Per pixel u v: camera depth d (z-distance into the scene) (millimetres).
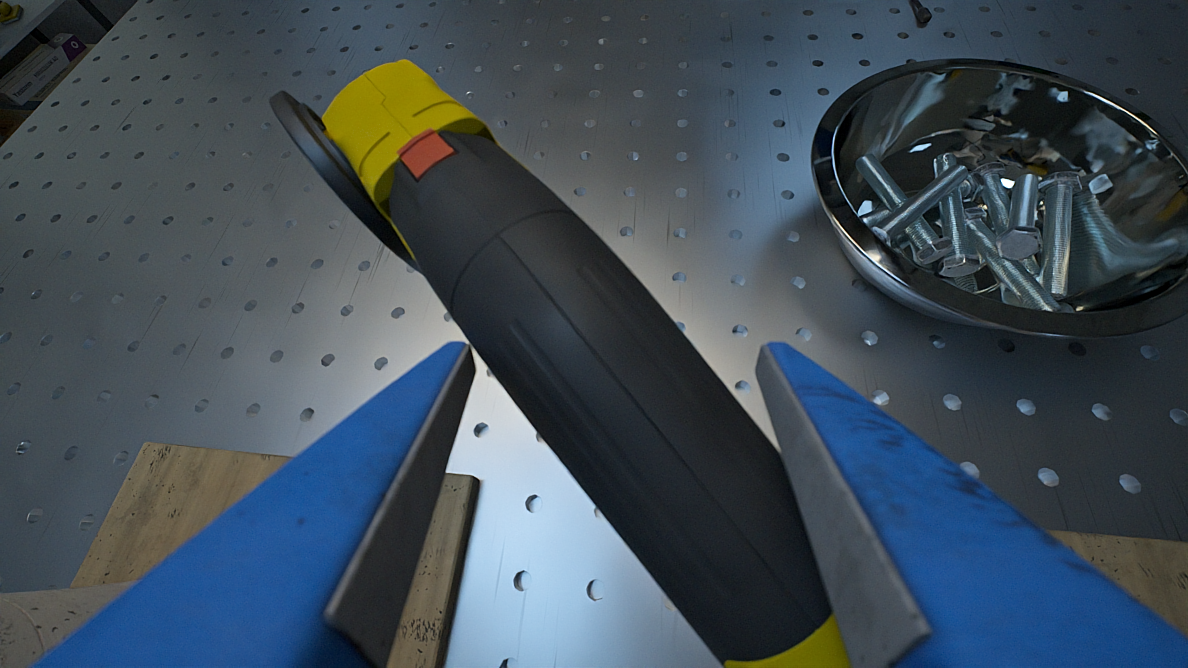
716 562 79
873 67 498
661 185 448
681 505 79
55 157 558
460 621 296
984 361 342
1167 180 318
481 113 521
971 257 353
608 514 88
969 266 353
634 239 421
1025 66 368
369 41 608
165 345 415
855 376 346
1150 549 266
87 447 376
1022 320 271
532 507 335
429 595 290
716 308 382
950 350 348
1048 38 495
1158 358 332
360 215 137
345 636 52
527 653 285
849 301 374
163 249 470
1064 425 316
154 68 628
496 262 86
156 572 52
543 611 295
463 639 291
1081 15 508
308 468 66
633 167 462
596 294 83
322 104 555
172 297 440
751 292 386
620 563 303
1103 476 300
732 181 442
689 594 83
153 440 373
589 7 597
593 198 448
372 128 124
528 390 85
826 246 400
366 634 55
